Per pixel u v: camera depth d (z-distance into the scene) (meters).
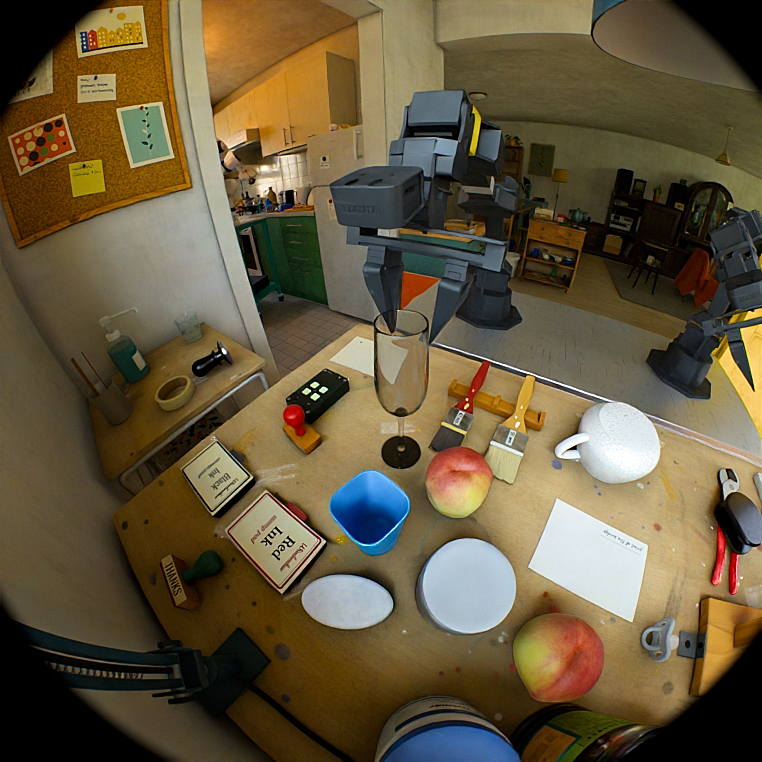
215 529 0.276
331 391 0.448
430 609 0.165
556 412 0.420
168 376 0.561
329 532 0.286
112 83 0.295
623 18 0.061
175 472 0.338
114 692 0.061
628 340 0.655
